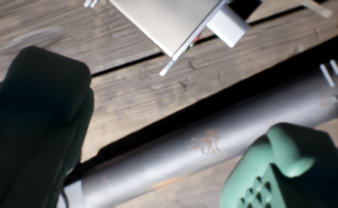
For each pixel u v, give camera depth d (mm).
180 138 186
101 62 208
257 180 88
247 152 93
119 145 216
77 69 77
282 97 170
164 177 189
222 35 175
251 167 90
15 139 67
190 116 204
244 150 180
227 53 193
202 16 162
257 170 89
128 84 207
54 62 75
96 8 201
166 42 168
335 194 86
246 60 192
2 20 213
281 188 81
